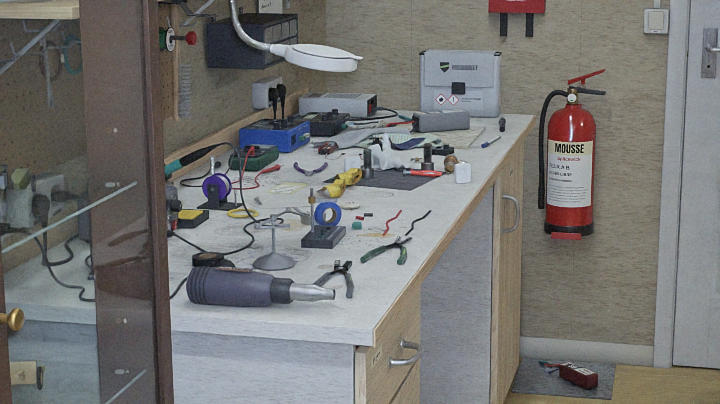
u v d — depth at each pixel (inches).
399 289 86.28
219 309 82.37
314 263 92.41
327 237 96.82
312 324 79.47
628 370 167.00
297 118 151.28
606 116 162.75
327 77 170.16
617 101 162.02
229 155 130.33
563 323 169.98
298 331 79.75
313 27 163.25
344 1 167.39
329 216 105.71
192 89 125.01
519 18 162.61
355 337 78.95
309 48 91.33
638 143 162.55
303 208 108.42
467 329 139.84
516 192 148.21
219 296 82.28
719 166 161.02
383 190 114.75
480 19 163.78
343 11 167.71
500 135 140.09
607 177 164.41
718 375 165.11
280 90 144.57
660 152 162.16
